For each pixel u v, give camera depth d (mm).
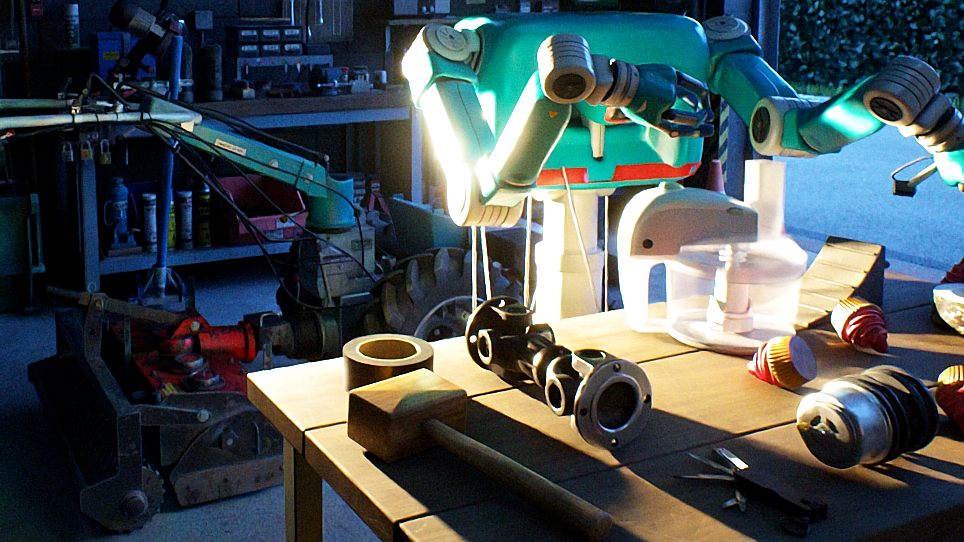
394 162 5484
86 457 2530
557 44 1255
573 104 1829
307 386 1260
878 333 1345
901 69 1258
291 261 3322
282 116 4369
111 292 4449
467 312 2923
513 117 1348
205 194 4323
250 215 4603
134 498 2368
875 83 1268
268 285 4533
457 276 2793
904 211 5960
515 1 5510
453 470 1031
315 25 5172
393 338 1293
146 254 4238
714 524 920
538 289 1863
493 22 1686
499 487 994
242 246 4361
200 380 2595
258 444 2537
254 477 2579
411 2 5213
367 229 3032
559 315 1821
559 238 1816
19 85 4615
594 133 1738
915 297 1604
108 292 4449
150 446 2656
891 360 1329
